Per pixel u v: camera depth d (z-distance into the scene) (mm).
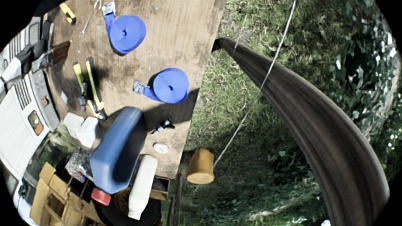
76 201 1230
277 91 192
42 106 649
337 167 64
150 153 428
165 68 247
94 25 173
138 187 321
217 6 172
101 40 198
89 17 153
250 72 314
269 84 219
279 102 186
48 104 754
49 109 781
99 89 273
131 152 248
